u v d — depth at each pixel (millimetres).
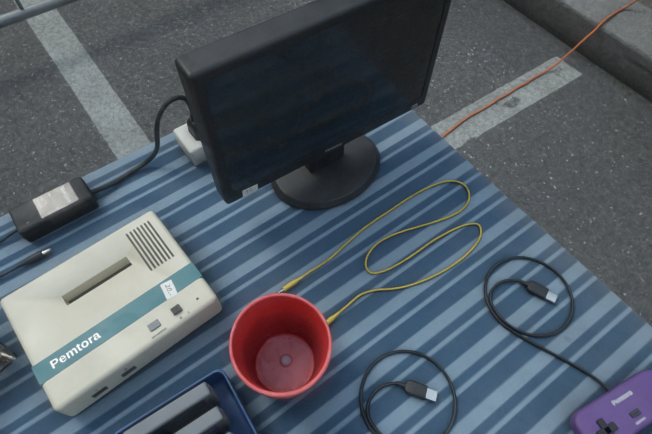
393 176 732
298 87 539
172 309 569
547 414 564
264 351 590
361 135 690
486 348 601
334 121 628
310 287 640
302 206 695
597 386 580
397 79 637
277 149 603
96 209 700
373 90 625
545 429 556
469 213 699
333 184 707
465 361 593
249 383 485
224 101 492
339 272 652
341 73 563
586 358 596
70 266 601
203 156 729
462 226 685
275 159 617
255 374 572
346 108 621
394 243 674
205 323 615
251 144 567
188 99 491
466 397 572
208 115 492
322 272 651
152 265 602
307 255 664
